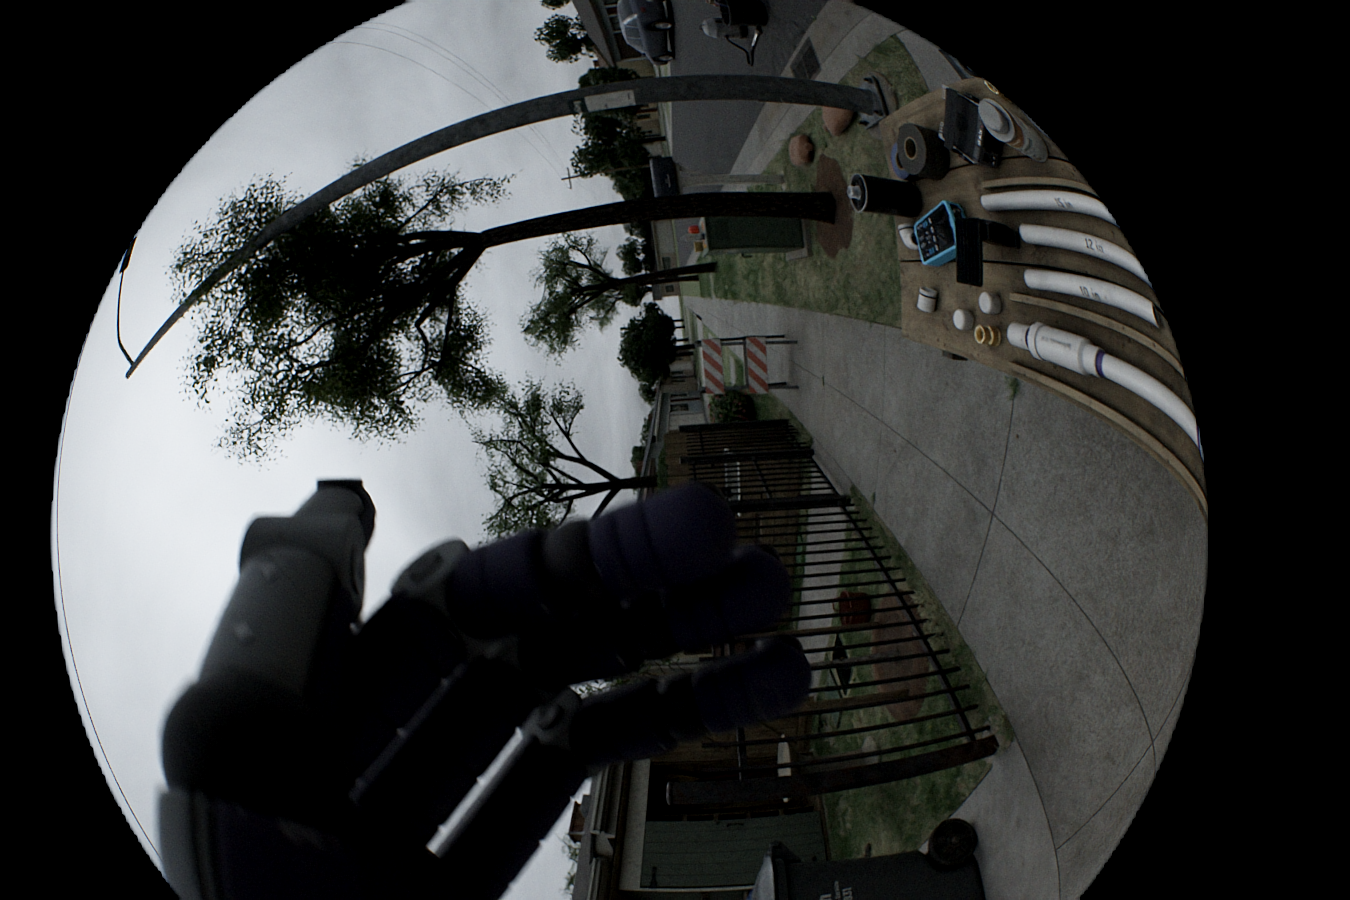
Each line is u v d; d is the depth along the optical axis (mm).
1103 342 237
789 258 3667
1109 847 306
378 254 2439
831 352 3164
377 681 60
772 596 71
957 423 1592
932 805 1679
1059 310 293
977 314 487
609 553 64
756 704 75
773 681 74
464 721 75
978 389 1380
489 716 78
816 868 1369
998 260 389
